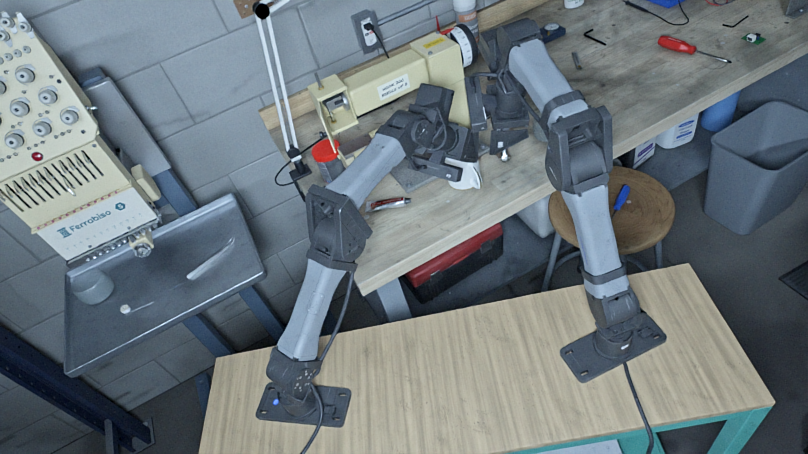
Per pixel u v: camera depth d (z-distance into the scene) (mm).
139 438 1929
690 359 919
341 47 1588
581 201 808
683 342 942
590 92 1404
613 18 1641
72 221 1086
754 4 1529
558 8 1760
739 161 1850
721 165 1935
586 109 766
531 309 1056
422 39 1168
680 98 1310
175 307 1211
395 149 932
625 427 864
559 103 774
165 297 1240
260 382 1072
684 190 2276
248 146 1643
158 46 1354
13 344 1486
